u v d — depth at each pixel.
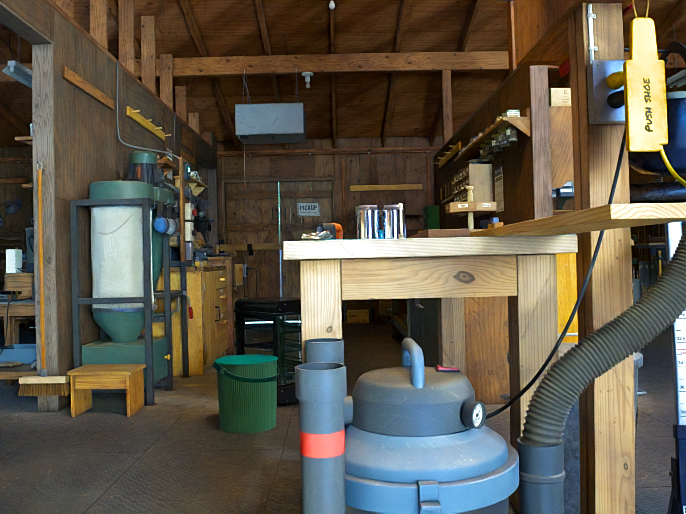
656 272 7.634
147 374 3.687
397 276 1.365
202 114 7.864
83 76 4.022
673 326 1.357
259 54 6.604
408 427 1.014
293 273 8.694
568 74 6.989
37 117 3.564
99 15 4.444
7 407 3.668
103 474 2.462
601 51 1.339
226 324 5.567
